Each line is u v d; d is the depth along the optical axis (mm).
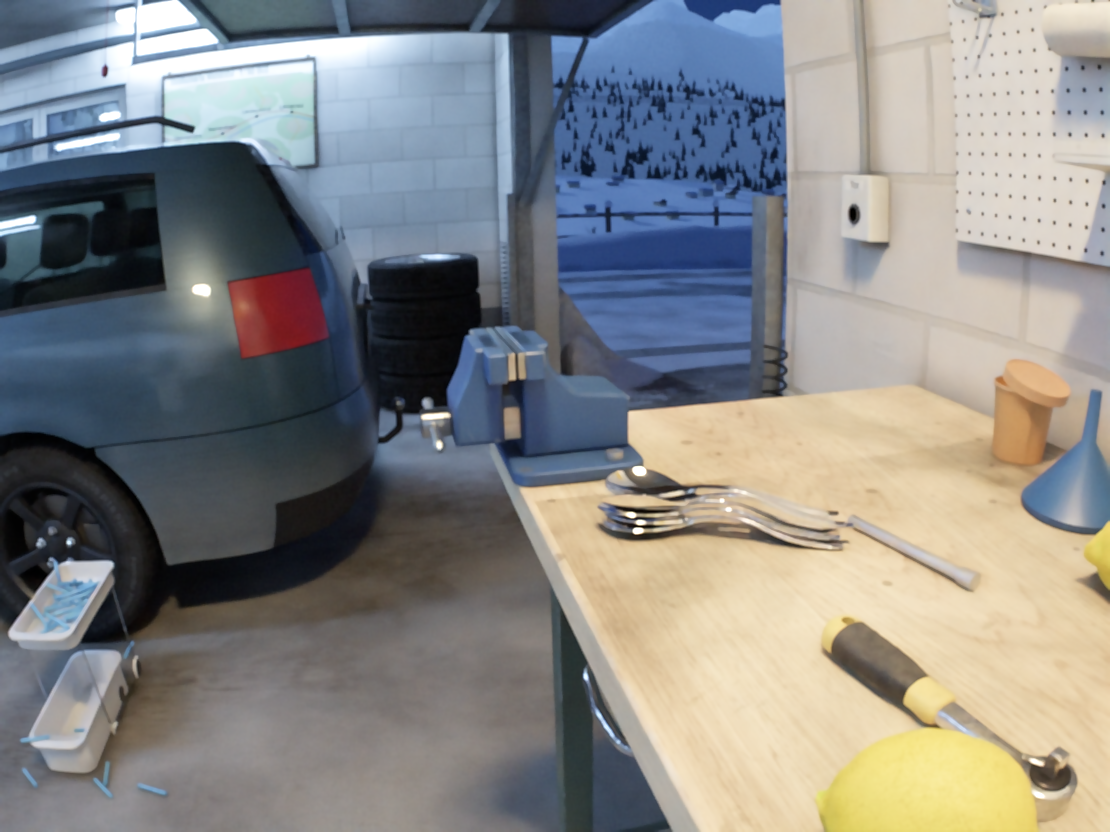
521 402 747
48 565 1806
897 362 1083
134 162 1796
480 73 4408
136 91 3915
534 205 4213
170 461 1796
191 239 1788
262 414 1881
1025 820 216
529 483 714
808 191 1277
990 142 789
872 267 1120
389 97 4324
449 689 1813
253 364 1846
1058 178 689
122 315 1708
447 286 4033
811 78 1203
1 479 1702
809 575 532
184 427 1788
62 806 1236
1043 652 398
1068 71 635
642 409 4149
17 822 1147
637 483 625
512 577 2386
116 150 1837
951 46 844
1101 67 586
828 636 425
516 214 4189
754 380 1484
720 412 934
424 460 3450
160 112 3995
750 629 469
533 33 3854
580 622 514
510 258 4192
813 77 1197
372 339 4253
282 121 4197
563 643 911
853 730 361
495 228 4690
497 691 1806
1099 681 356
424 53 4296
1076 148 562
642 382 4705
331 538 2662
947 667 402
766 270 1391
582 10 3425
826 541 583
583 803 996
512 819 1372
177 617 2083
